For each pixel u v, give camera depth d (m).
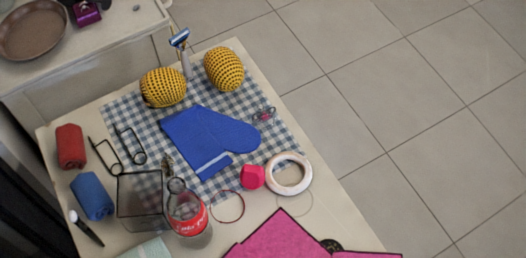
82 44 1.015
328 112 1.854
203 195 0.857
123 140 0.913
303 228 0.822
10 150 0.983
